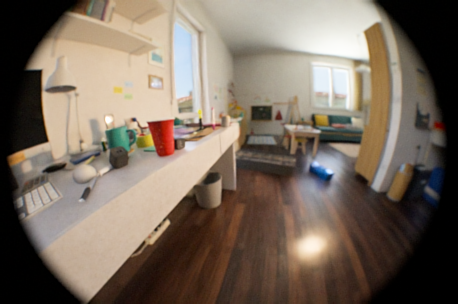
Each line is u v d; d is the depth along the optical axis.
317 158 2.074
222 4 1.346
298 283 0.408
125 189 0.183
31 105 0.151
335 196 1.061
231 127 0.891
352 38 1.613
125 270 0.457
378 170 0.986
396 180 0.726
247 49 3.266
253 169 1.810
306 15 1.389
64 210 0.104
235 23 1.950
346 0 0.661
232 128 0.922
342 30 1.482
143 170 0.256
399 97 0.603
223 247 0.713
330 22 1.375
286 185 1.384
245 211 1.049
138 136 0.447
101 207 0.132
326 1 0.868
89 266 0.081
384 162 0.892
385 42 0.503
